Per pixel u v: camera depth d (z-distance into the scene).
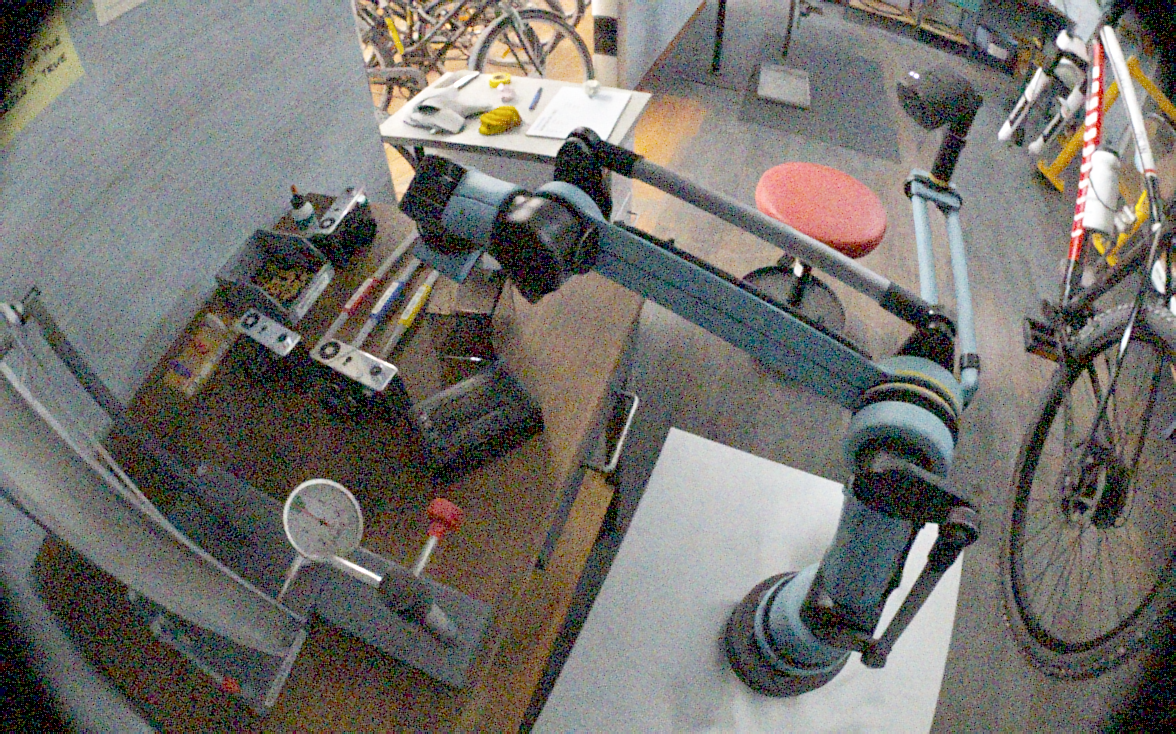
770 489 0.770
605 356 0.675
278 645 0.242
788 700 0.584
